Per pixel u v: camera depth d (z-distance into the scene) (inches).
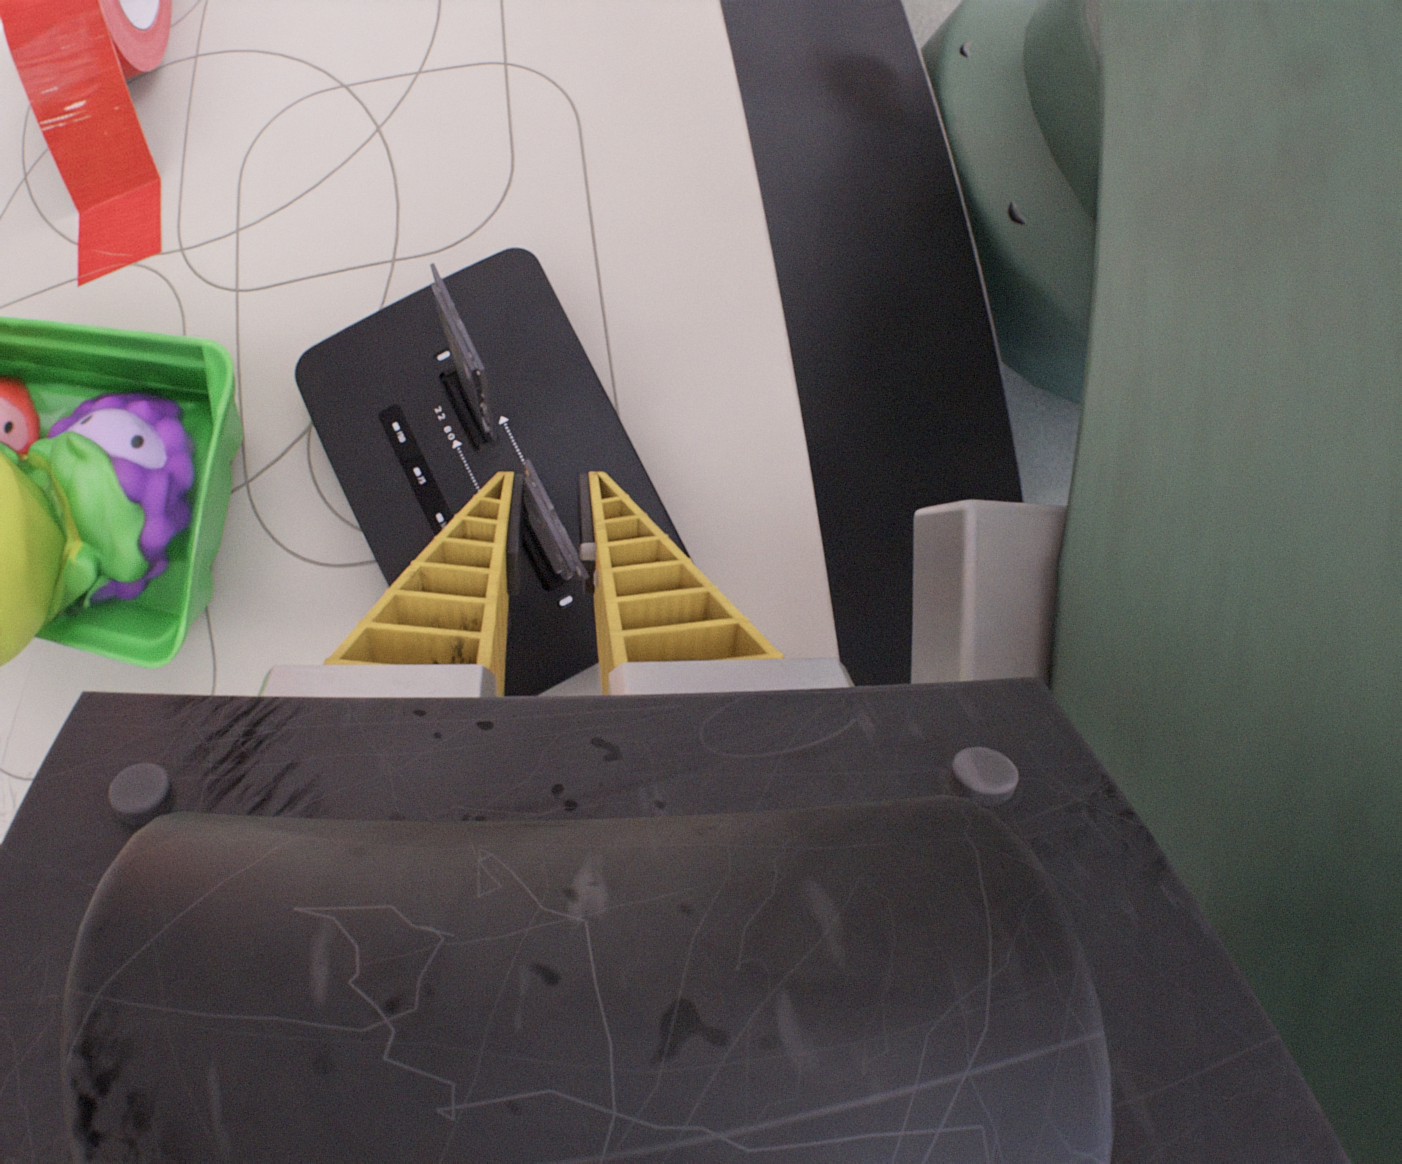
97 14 5.32
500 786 2.52
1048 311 11.74
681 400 9.29
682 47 9.21
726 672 3.75
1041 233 11.03
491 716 2.80
